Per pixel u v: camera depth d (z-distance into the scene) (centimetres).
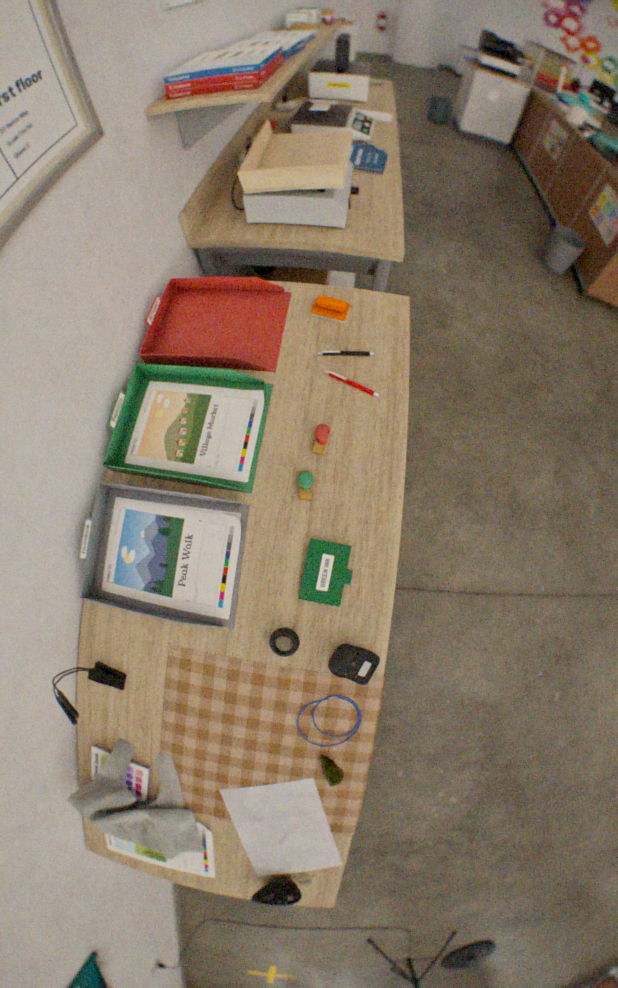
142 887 71.7
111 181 50.6
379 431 78.5
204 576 70.0
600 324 197.1
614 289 180.0
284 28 85.0
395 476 76.1
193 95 48.1
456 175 237.6
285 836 55.4
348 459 76.9
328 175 72.6
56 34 14.9
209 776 59.3
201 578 69.9
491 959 75.9
